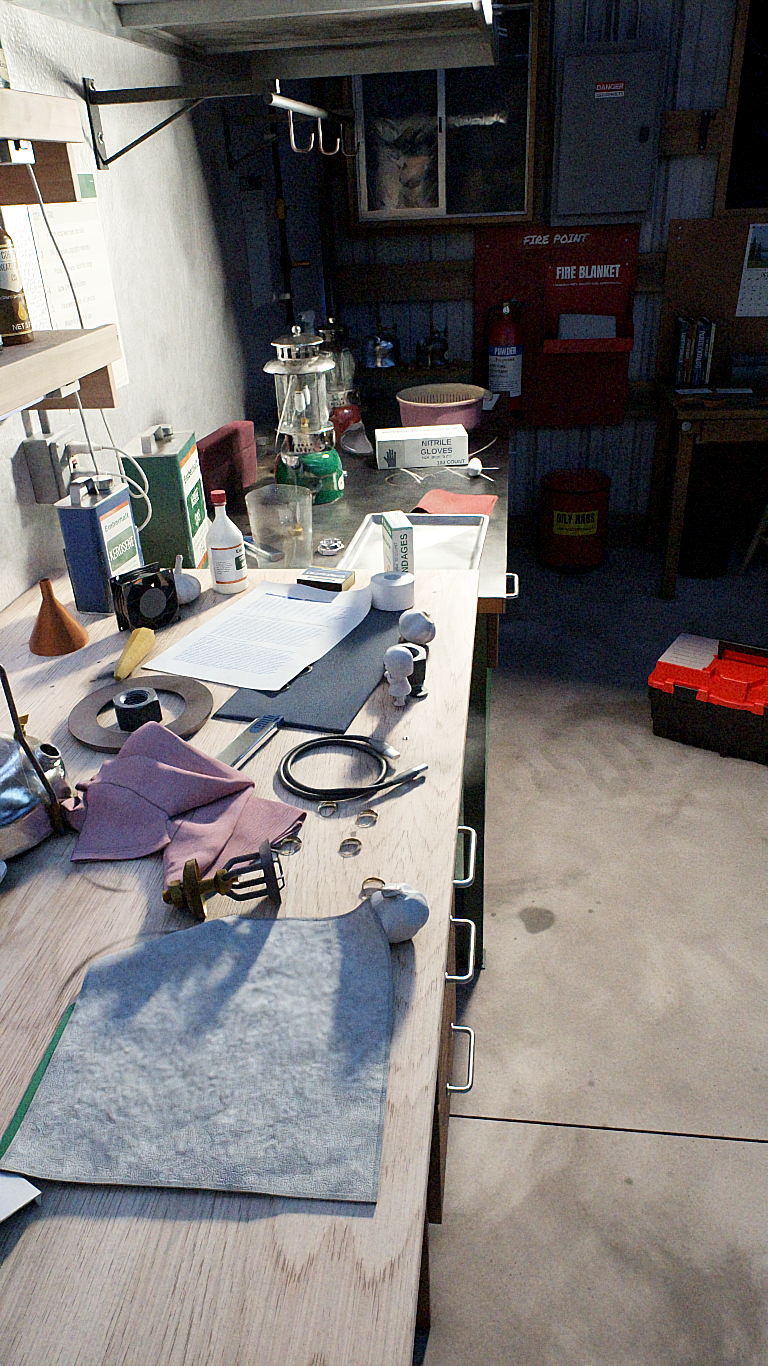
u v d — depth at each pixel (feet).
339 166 11.824
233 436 6.740
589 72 10.658
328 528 6.273
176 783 2.954
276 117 7.735
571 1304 4.667
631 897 7.234
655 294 12.240
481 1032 6.168
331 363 6.427
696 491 13.272
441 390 8.634
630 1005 6.306
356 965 2.365
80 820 2.897
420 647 3.715
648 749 9.046
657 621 11.555
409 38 6.797
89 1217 1.830
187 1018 2.232
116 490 4.354
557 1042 6.068
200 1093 2.046
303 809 2.984
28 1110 2.028
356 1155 1.910
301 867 2.733
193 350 7.192
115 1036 2.195
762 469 13.002
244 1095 2.036
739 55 10.737
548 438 13.313
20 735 2.744
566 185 11.248
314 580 4.509
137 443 5.279
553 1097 5.711
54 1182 1.898
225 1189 1.850
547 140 11.396
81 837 2.879
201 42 6.688
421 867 2.707
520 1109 5.649
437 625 4.152
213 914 2.574
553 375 12.717
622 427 13.109
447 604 4.349
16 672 3.941
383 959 2.350
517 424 13.108
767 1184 5.163
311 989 2.307
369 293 12.534
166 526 5.240
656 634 11.239
